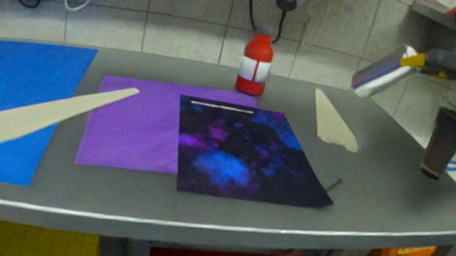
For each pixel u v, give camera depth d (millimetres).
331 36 915
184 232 391
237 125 621
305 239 421
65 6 773
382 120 840
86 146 469
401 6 880
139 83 692
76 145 467
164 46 885
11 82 584
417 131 1118
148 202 404
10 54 699
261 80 749
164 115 596
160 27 858
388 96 1032
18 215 355
